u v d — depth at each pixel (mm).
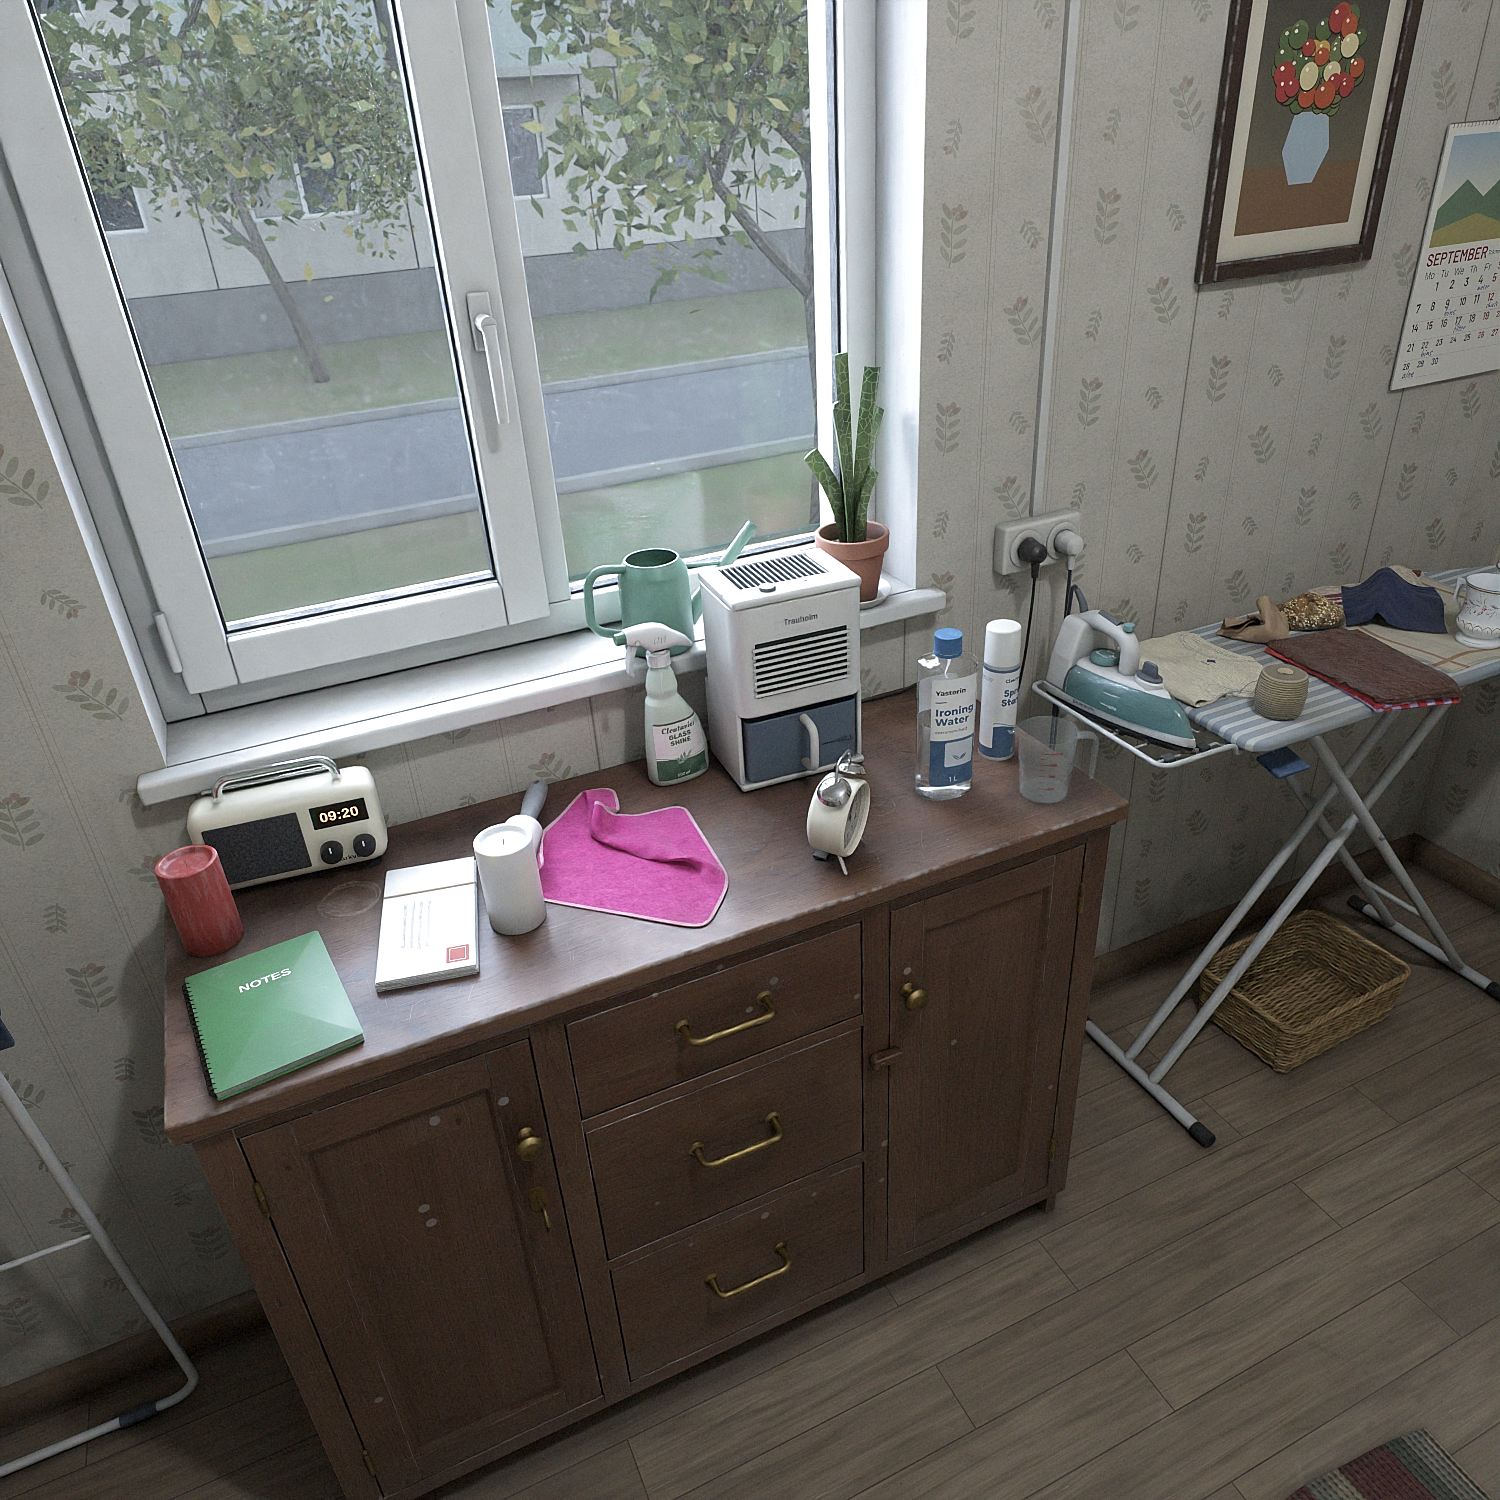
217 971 1276
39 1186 1577
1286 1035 2118
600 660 1601
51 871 1395
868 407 1618
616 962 1268
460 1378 1456
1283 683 1627
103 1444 1683
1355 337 1934
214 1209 1720
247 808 1368
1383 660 1777
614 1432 1656
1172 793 2267
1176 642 1908
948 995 1538
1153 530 1931
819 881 1379
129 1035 1535
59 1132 1554
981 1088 1665
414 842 1507
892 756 1634
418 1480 1508
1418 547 2257
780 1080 1465
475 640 1626
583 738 1633
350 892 1415
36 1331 1680
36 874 1389
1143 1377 1682
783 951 1365
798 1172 1566
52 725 1322
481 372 1448
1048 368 1682
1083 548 1881
